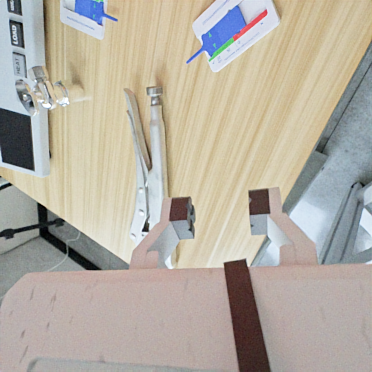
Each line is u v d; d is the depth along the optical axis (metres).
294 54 0.230
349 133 0.858
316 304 0.101
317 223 1.019
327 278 0.104
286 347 0.097
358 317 0.095
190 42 0.269
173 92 0.299
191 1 0.254
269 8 0.222
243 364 0.090
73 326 0.123
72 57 0.351
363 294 0.098
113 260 1.783
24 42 0.341
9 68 0.362
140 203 0.369
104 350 0.114
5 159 0.439
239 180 0.301
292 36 0.226
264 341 0.093
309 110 0.241
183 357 0.104
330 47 0.216
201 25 0.253
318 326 0.097
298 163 0.263
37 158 0.430
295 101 0.243
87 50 0.335
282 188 0.280
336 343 0.094
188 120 0.303
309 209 1.014
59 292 0.134
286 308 0.103
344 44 0.211
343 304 0.099
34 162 0.434
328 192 0.958
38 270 1.805
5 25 0.335
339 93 0.225
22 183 0.536
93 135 0.387
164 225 0.148
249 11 0.233
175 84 0.294
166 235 0.150
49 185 0.492
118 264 1.772
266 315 0.104
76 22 0.321
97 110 0.365
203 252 0.369
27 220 1.872
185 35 0.269
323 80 0.227
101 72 0.337
